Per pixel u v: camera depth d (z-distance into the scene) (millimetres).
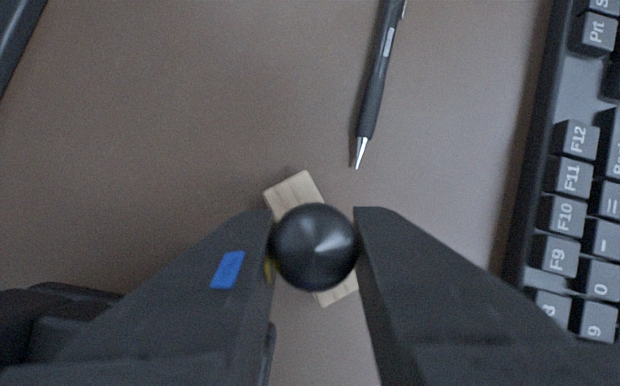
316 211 96
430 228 165
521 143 171
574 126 148
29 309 118
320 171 167
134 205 163
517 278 149
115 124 167
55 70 170
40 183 164
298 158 168
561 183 145
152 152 166
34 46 171
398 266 82
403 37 175
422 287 74
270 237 108
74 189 164
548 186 149
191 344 60
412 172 168
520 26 177
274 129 169
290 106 170
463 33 176
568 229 143
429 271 79
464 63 175
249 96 170
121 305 71
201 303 71
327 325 159
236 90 171
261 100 170
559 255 141
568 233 143
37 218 162
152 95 169
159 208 164
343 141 169
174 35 173
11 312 112
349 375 157
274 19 175
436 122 171
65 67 170
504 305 67
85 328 65
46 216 162
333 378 157
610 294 142
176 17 174
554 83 159
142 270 160
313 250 90
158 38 173
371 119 161
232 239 98
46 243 161
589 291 141
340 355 158
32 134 166
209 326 64
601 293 141
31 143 166
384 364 71
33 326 117
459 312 66
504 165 169
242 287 75
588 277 142
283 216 99
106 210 163
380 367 76
